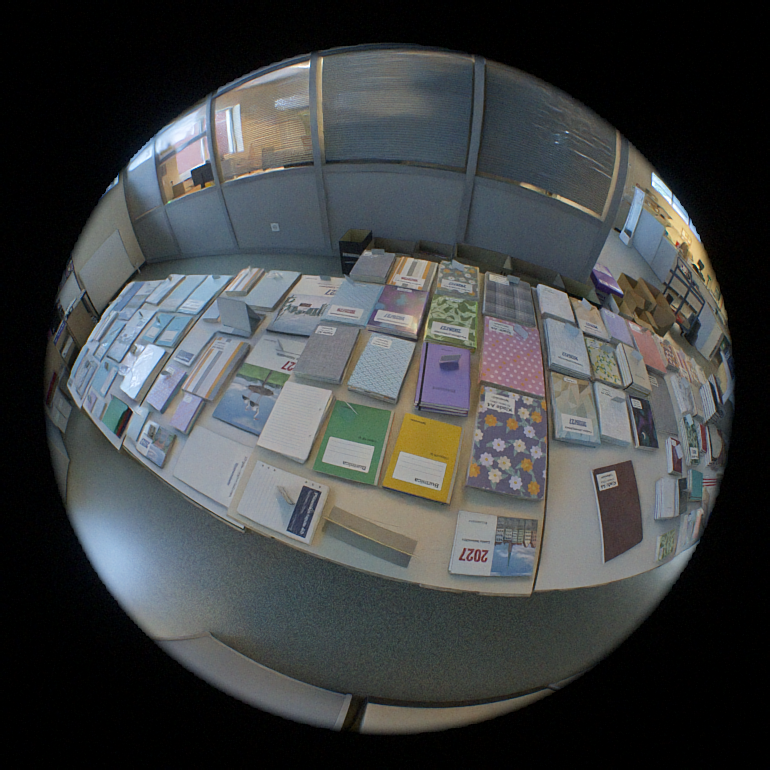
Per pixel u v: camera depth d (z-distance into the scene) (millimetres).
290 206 1856
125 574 696
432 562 529
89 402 855
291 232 2086
